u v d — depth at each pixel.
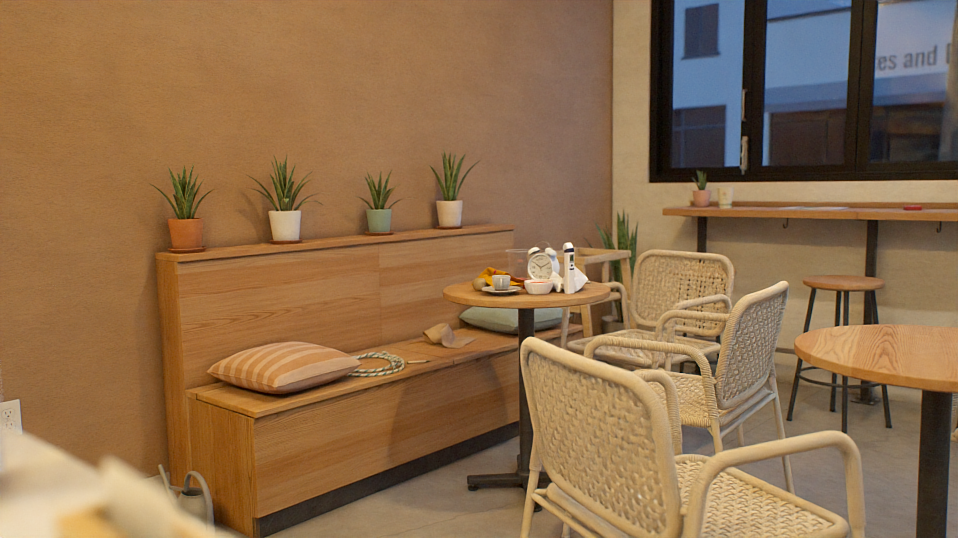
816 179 4.229
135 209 2.810
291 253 3.115
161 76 2.846
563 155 4.625
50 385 2.646
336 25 3.385
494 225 4.033
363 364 3.151
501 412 3.470
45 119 2.580
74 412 2.708
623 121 4.928
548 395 1.727
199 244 2.860
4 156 2.502
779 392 4.231
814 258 4.258
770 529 1.635
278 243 3.122
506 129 4.238
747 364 2.395
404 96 3.693
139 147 2.805
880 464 3.197
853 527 1.574
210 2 2.963
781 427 2.681
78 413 2.717
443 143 3.900
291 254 3.115
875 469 3.145
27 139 2.545
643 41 4.784
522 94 4.315
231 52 3.038
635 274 3.635
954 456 3.277
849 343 1.916
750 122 4.487
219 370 2.816
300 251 3.145
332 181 3.424
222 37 3.007
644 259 3.623
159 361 2.912
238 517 2.674
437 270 3.714
